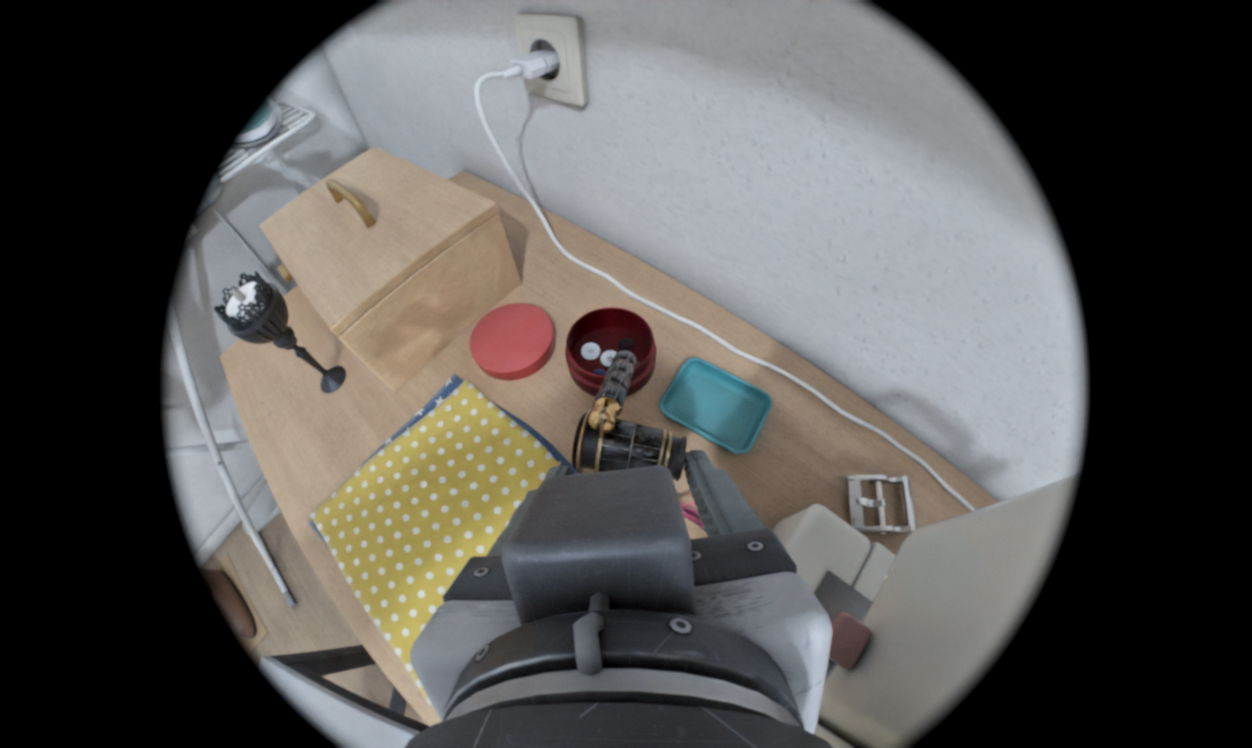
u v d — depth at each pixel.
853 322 0.289
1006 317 0.189
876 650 0.097
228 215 0.578
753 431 0.315
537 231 0.449
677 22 0.198
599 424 0.172
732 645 0.051
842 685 0.098
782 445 0.316
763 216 0.279
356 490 0.297
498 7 0.261
